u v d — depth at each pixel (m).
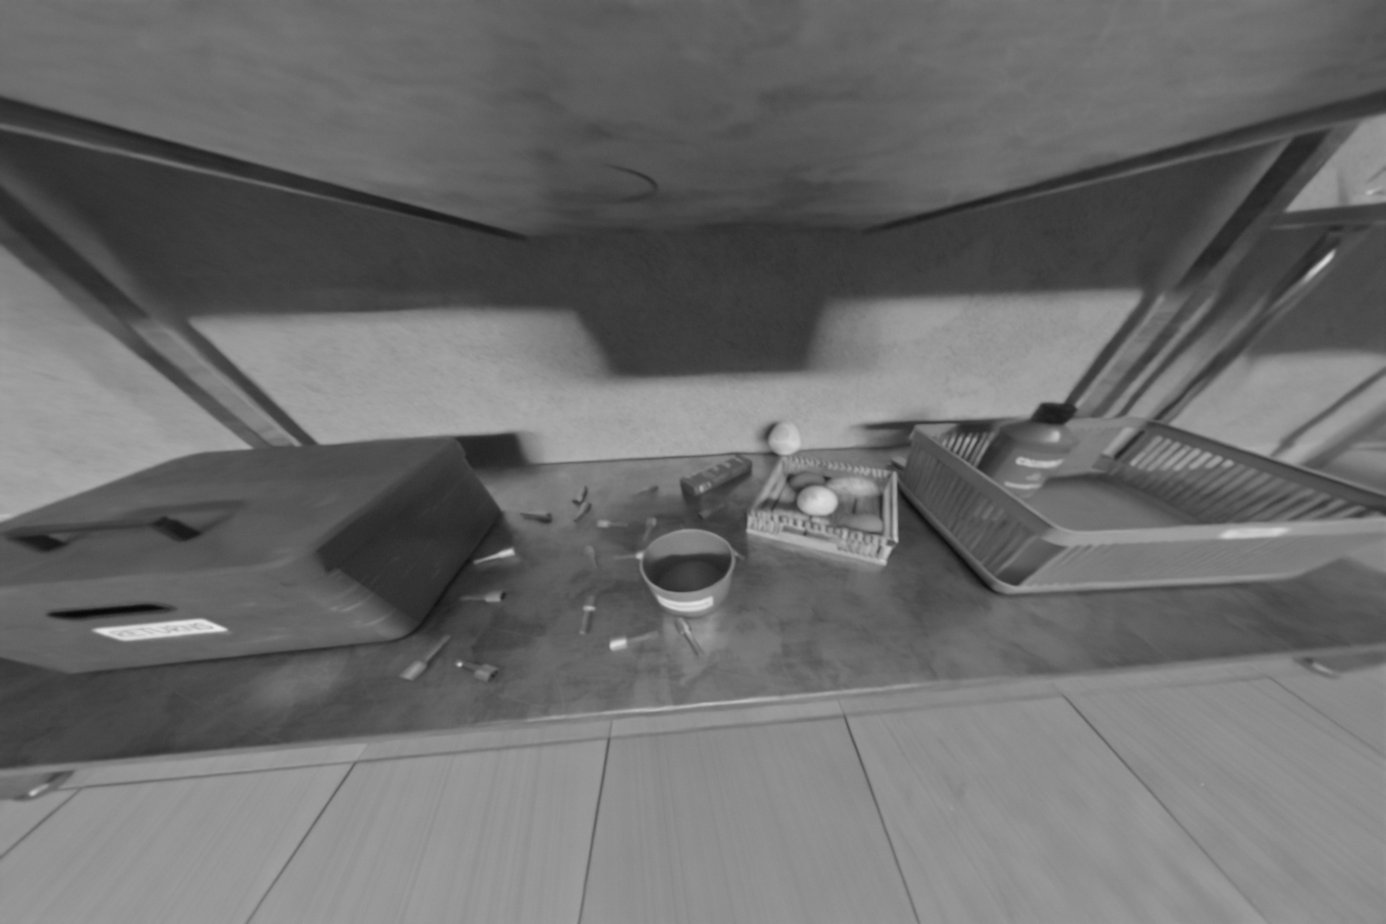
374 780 0.405
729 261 0.553
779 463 0.635
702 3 0.071
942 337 0.669
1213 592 0.424
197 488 0.390
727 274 0.566
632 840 0.358
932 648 0.369
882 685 0.337
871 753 0.418
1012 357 0.711
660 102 0.110
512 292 0.560
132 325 0.489
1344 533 0.351
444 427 0.721
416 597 0.405
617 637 0.377
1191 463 0.522
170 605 0.302
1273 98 0.118
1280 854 0.340
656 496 0.637
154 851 0.358
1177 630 0.381
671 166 0.174
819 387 0.724
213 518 0.339
